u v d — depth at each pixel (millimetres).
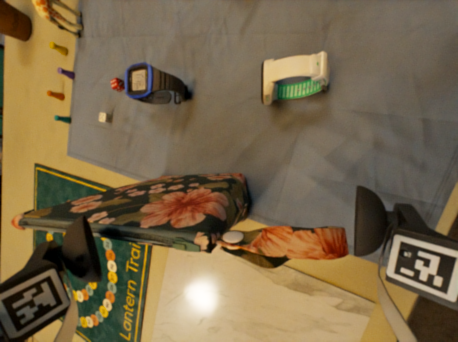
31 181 479
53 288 79
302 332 245
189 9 273
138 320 362
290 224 242
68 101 397
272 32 233
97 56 352
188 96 285
